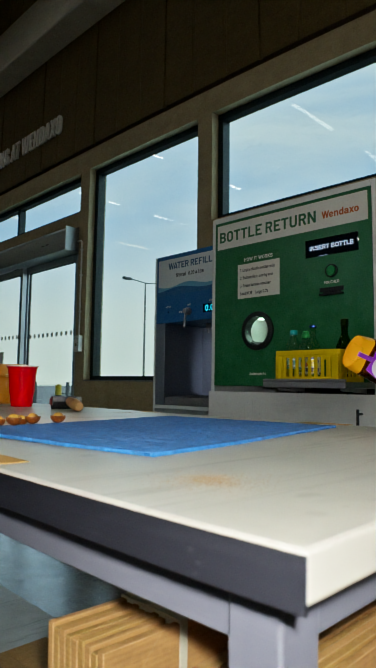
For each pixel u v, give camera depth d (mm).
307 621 311
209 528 285
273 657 296
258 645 304
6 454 546
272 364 2607
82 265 5229
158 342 3619
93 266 5219
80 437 684
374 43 3209
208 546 281
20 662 1330
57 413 915
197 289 3395
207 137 4139
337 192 2417
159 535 307
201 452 593
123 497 352
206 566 281
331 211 2433
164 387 3555
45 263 5812
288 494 368
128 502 337
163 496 357
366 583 372
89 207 5230
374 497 359
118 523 334
